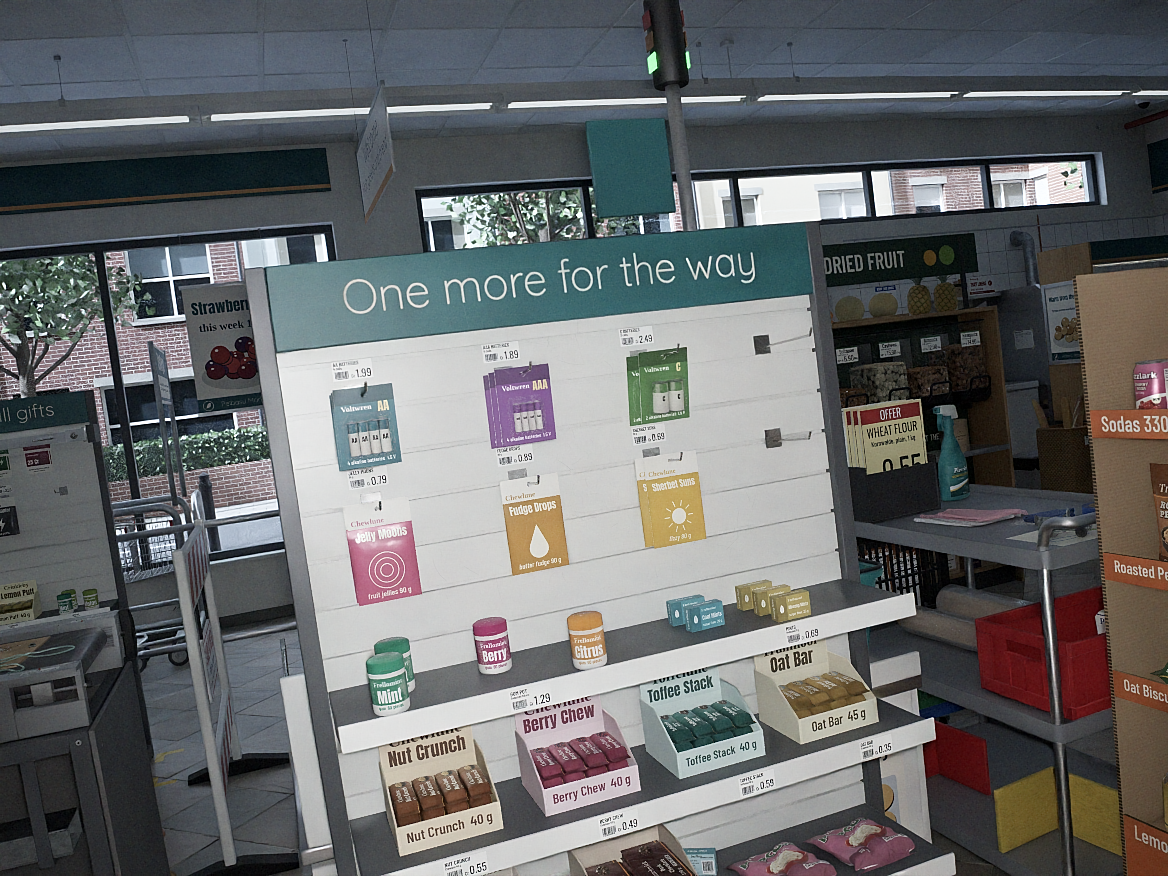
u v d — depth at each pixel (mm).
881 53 6103
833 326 4513
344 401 1369
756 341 1708
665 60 1763
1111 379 1699
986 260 8370
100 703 2152
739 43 5582
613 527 1625
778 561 1743
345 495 1480
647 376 1537
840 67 6309
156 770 3779
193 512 7933
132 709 2430
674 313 1656
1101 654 1922
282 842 2990
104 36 4272
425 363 1518
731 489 1708
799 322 1737
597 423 1625
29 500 3787
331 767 1461
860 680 1634
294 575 1440
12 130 4359
